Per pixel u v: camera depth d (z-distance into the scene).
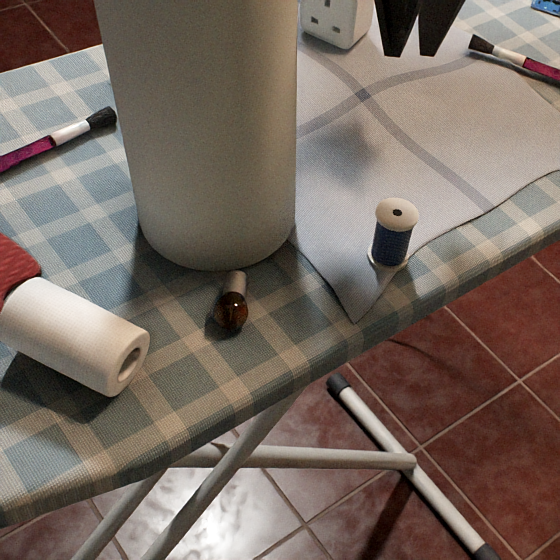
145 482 0.999
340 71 0.770
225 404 0.540
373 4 0.783
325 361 0.578
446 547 1.442
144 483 1.000
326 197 0.667
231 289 0.575
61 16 2.222
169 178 0.538
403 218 0.596
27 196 0.629
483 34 0.835
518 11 0.868
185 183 0.537
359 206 0.665
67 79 0.716
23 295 0.514
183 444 0.527
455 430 1.586
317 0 0.766
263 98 0.504
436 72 0.787
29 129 0.673
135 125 0.519
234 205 0.557
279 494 1.465
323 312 0.595
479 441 1.578
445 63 0.797
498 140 0.737
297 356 0.569
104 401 0.530
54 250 0.601
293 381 0.566
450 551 1.438
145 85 0.486
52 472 0.498
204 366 0.555
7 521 0.495
